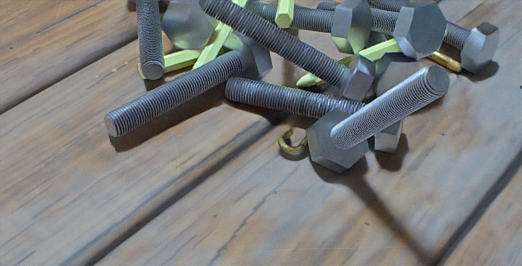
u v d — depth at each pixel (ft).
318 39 1.829
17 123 1.452
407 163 1.558
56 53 1.630
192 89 1.514
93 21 1.739
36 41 1.650
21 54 1.609
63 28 1.701
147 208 1.354
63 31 1.693
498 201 1.520
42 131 1.449
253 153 1.502
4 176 1.348
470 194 1.521
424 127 1.653
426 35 1.578
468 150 1.620
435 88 1.121
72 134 1.457
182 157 1.459
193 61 1.658
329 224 1.399
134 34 1.741
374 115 1.283
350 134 1.384
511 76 1.861
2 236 1.250
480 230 1.450
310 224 1.391
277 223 1.379
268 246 1.336
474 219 1.492
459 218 1.468
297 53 1.547
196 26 1.612
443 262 1.387
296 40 1.545
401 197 1.483
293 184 1.459
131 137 1.477
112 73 1.611
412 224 1.433
